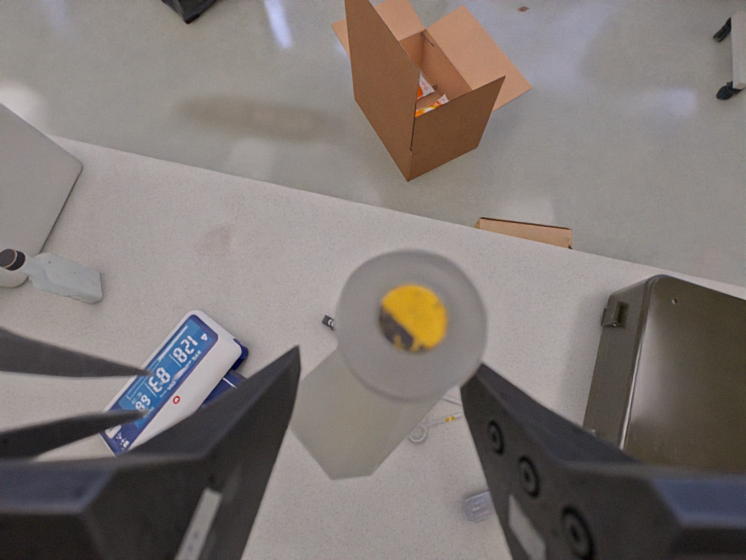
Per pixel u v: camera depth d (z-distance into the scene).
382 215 0.539
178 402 0.439
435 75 1.465
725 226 1.311
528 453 0.076
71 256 0.534
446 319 0.066
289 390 0.110
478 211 1.356
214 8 1.693
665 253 1.288
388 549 0.417
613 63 1.536
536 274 0.506
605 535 0.055
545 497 0.071
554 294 0.497
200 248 0.532
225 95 1.545
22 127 0.479
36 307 0.513
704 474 0.051
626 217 1.332
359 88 1.390
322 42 1.614
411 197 1.381
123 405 0.455
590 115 1.464
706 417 0.374
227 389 0.450
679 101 1.471
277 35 1.634
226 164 1.446
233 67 1.588
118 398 0.460
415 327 0.065
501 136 1.447
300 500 0.434
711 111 1.453
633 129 1.439
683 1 1.624
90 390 0.478
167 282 0.518
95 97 1.562
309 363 0.480
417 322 0.065
